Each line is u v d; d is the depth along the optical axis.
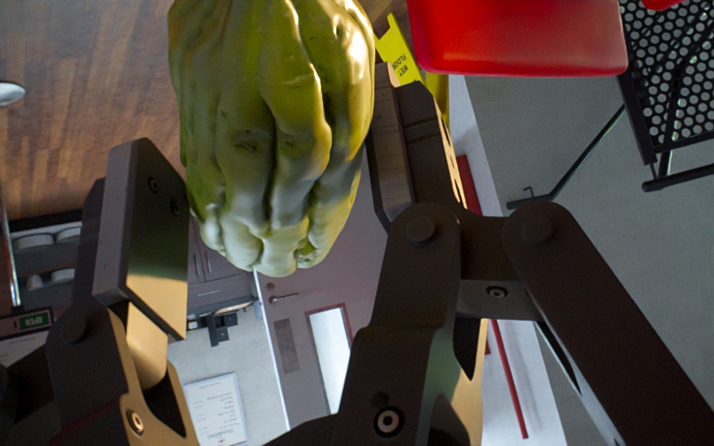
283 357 4.721
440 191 0.154
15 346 3.456
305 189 0.144
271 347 4.722
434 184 0.156
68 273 6.048
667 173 3.431
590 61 1.375
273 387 6.892
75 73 3.759
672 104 3.562
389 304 0.137
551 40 1.309
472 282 0.142
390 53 4.164
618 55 1.433
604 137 4.578
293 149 0.129
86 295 0.161
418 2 1.150
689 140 3.329
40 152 4.699
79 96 4.038
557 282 0.132
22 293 6.346
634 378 0.120
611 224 4.515
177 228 0.183
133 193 0.168
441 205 0.146
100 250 0.161
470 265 0.143
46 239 6.061
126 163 0.174
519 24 1.262
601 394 0.120
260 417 6.784
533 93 4.568
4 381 0.147
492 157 4.345
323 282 4.949
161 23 3.489
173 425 0.156
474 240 0.146
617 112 4.666
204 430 6.584
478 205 4.437
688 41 5.142
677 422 0.115
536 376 4.186
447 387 0.132
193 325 6.675
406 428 0.119
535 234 0.136
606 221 4.508
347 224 5.121
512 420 4.441
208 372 6.730
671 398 0.117
